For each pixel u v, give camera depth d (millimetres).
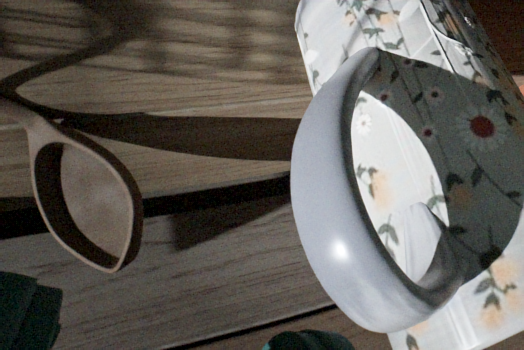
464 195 161
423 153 172
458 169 167
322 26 224
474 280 144
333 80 162
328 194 114
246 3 241
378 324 109
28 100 218
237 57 269
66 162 241
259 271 372
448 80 192
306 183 118
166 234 360
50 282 294
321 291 381
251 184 459
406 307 108
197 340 314
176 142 305
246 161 364
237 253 375
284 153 379
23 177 261
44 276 294
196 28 238
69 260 310
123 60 231
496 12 348
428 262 143
